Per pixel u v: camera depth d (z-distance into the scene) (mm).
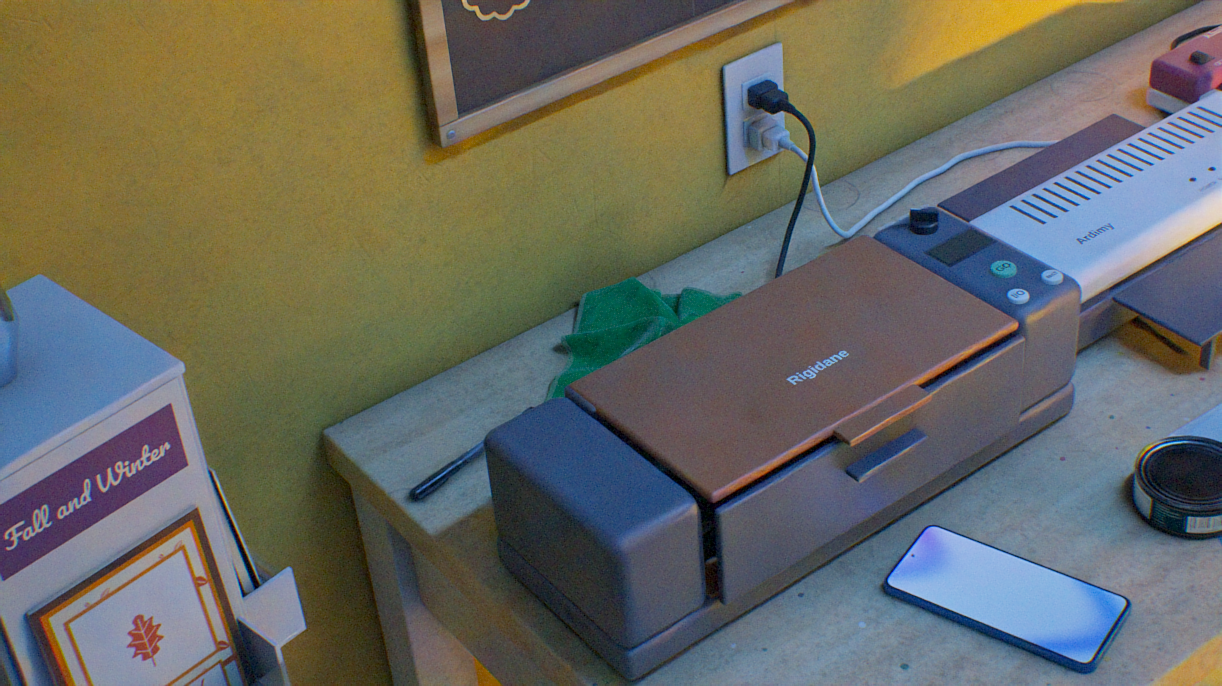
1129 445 1433
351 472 1504
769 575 1281
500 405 1537
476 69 1454
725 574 1248
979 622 1276
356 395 1539
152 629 1030
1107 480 1401
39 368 993
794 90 1709
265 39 1335
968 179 1778
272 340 1459
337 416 1536
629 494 1224
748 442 1256
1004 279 1397
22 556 952
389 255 1495
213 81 1323
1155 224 1531
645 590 1217
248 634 1088
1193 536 1336
